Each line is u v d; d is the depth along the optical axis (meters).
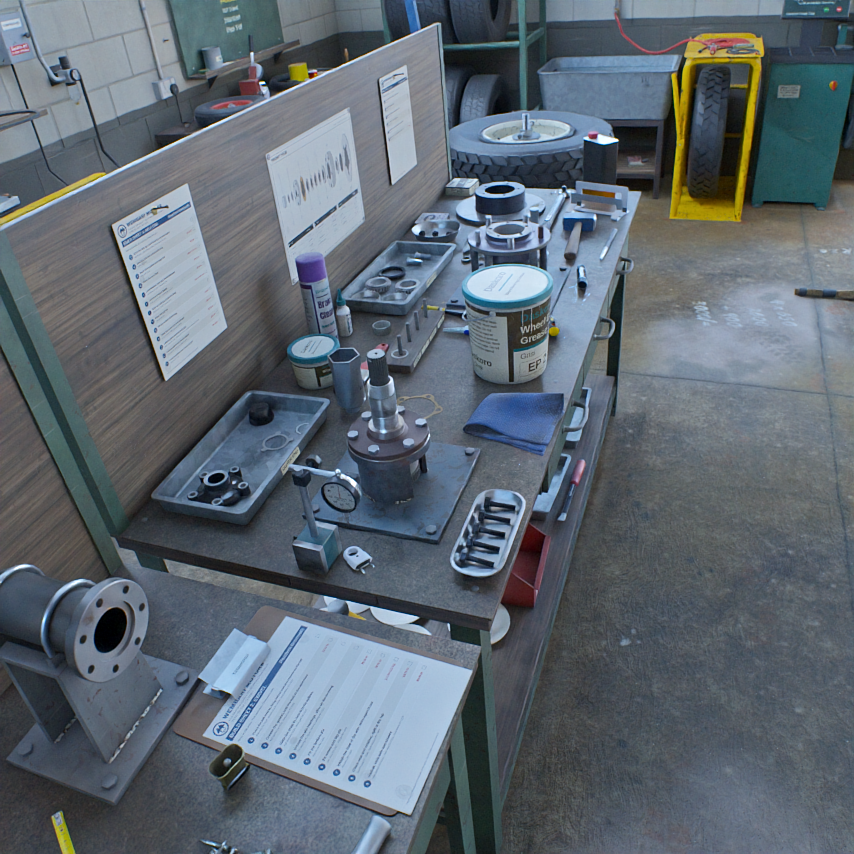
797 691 1.872
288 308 1.728
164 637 1.084
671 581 2.216
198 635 1.082
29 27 3.015
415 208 2.394
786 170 4.510
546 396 1.472
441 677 0.983
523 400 1.470
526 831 1.652
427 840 0.990
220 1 4.152
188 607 1.129
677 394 3.022
